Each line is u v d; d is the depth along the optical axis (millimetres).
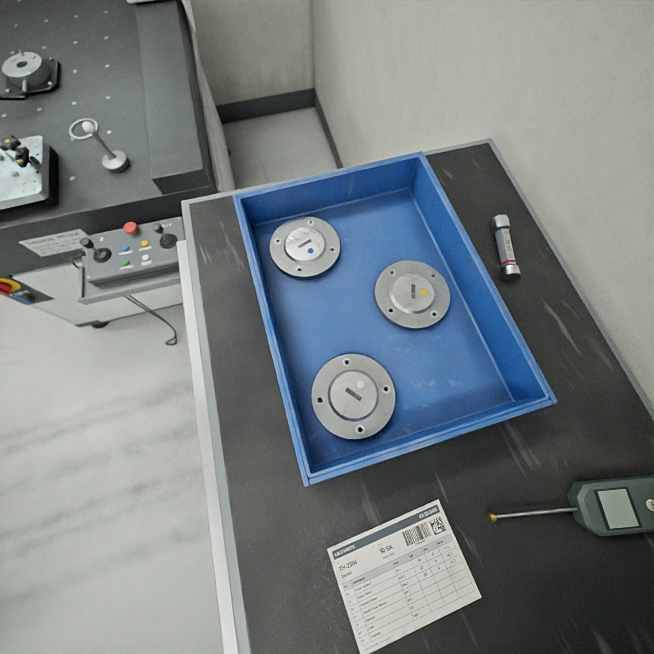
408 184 516
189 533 1222
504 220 482
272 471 386
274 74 1799
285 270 456
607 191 411
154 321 1527
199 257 491
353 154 1472
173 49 902
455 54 630
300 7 1551
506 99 534
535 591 344
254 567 352
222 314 458
